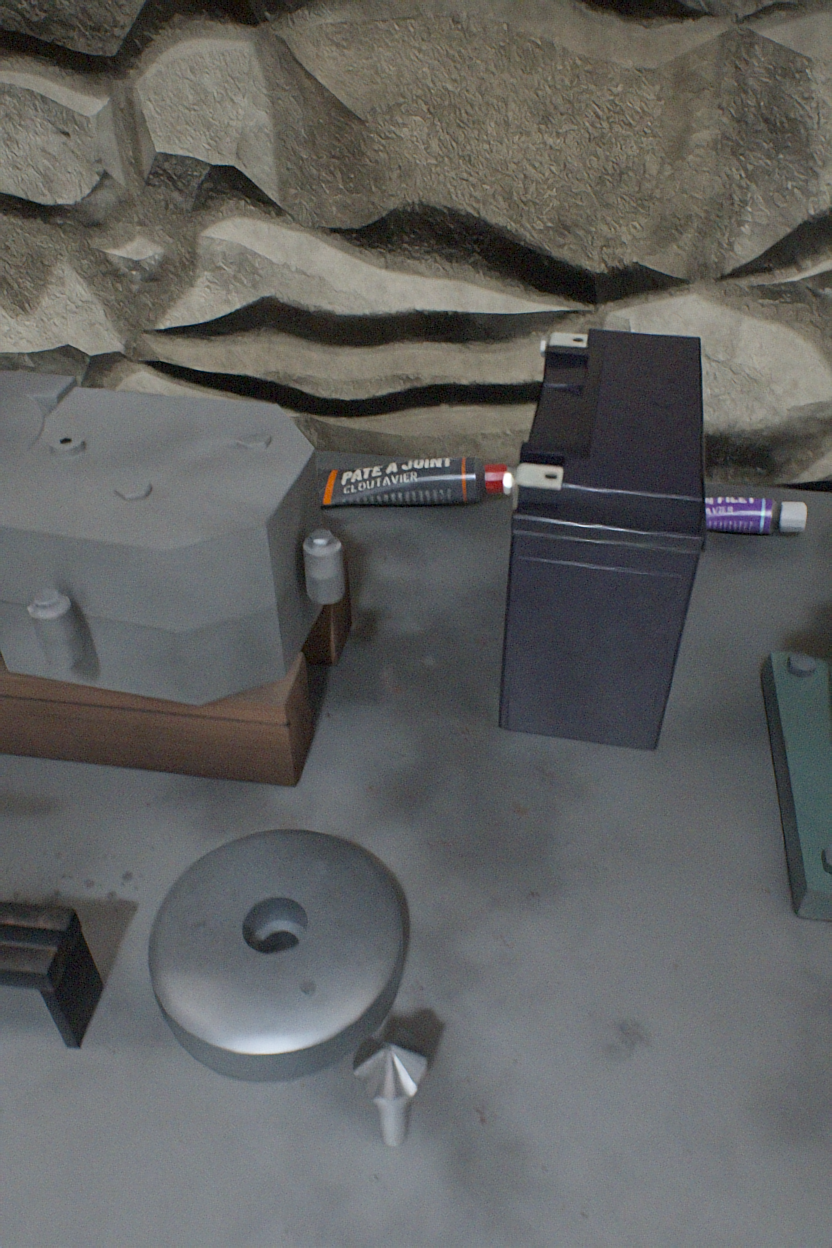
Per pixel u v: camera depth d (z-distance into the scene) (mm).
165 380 744
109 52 602
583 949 425
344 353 705
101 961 422
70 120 632
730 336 651
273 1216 346
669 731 525
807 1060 388
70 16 593
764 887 449
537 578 456
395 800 489
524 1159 360
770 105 561
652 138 582
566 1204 348
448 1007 405
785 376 662
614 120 580
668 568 438
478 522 678
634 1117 371
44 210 674
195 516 418
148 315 711
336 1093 378
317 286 676
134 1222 344
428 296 667
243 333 708
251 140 621
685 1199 349
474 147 602
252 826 477
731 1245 338
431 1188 352
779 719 504
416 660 569
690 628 590
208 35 587
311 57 585
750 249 613
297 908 411
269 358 717
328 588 460
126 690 463
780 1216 345
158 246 677
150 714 474
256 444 459
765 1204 348
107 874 456
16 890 450
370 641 582
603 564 444
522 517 436
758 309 636
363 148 613
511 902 444
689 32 545
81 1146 364
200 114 616
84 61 608
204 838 472
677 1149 362
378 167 619
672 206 605
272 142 620
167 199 655
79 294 710
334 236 652
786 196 591
